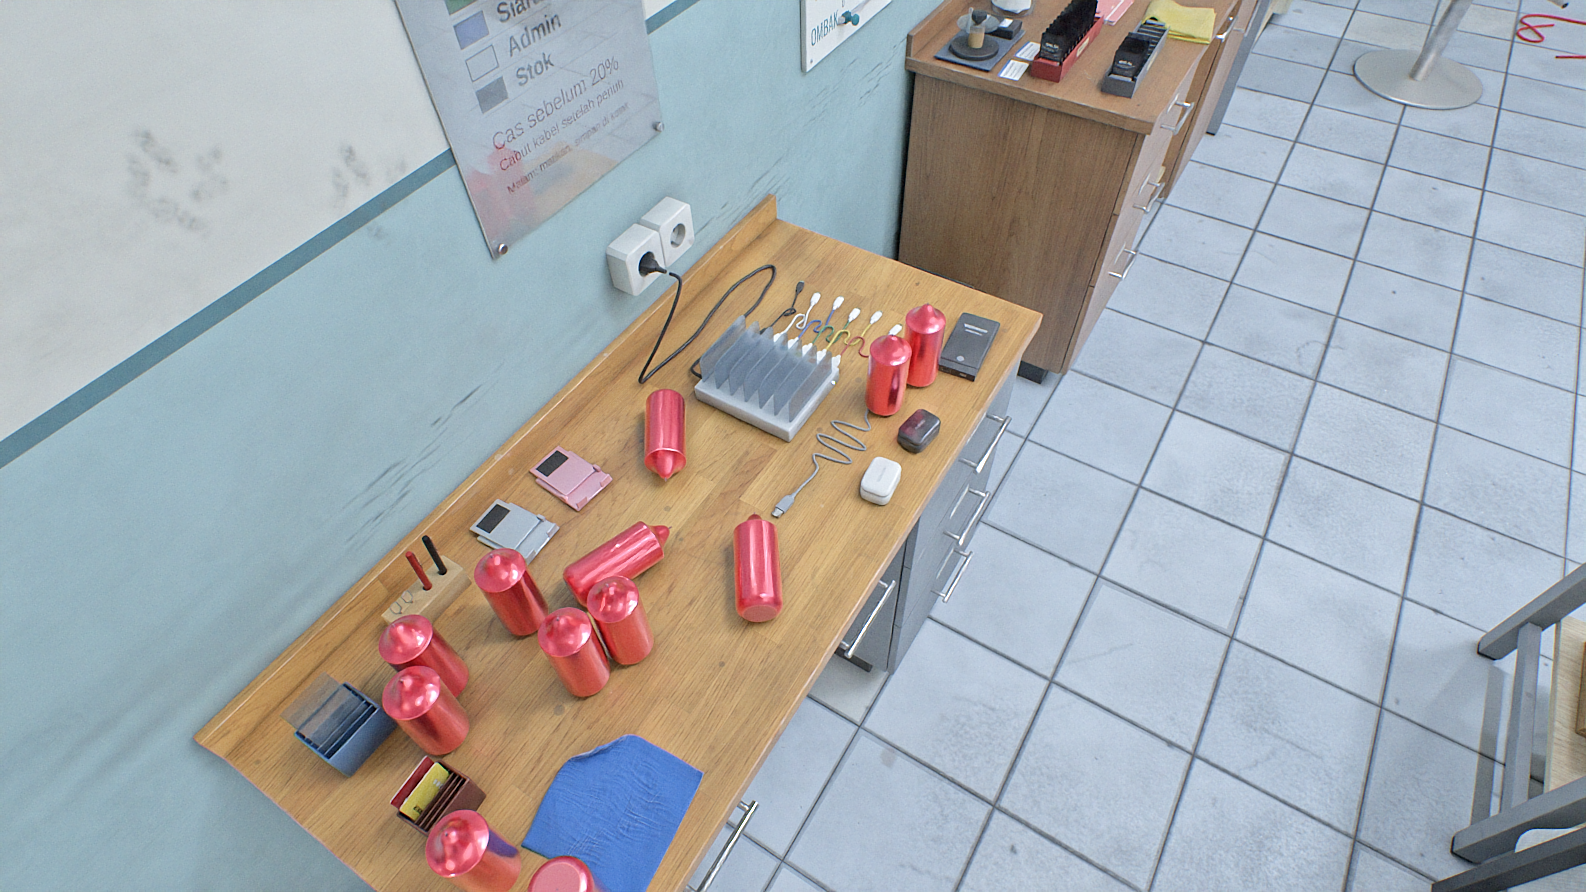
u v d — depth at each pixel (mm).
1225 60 2488
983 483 1711
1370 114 3123
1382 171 2896
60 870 868
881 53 1726
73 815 855
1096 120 1697
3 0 565
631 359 1364
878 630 1611
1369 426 2192
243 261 774
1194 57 1792
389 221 890
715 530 1154
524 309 1123
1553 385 2263
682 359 1364
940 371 1331
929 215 2114
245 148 736
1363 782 1637
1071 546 1990
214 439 821
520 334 1136
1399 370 2313
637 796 934
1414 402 2240
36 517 712
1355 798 1618
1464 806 1604
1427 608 1864
